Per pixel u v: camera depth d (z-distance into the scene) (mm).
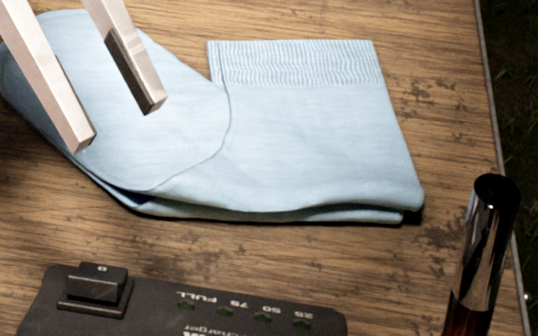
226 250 560
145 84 455
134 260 554
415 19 694
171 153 600
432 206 583
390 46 675
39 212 576
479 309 437
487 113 634
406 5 704
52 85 438
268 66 653
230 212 571
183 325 470
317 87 640
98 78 644
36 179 593
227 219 571
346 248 562
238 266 553
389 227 572
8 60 654
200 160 594
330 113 625
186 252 558
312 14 696
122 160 597
